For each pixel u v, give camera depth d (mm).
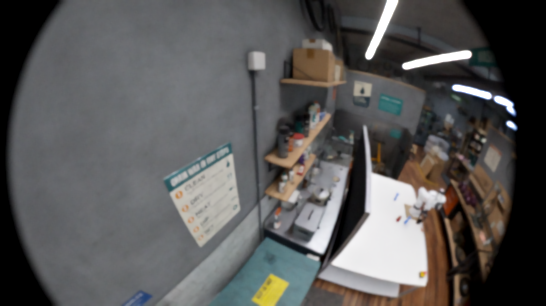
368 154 1283
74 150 176
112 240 284
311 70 849
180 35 325
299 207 1559
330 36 1809
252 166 906
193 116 483
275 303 739
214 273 849
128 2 143
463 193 1086
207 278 789
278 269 978
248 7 474
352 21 2399
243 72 614
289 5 705
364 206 779
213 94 524
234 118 662
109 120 250
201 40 392
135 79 276
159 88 347
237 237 988
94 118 211
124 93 264
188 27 331
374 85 2677
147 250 408
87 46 123
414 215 1321
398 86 2313
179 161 483
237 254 1070
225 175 713
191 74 419
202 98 490
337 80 1317
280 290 826
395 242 1128
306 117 1149
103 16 113
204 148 567
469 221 665
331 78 951
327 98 2383
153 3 201
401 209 1496
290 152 1037
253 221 1137
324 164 2229
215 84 515
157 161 409
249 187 945
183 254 580
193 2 292
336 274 1362
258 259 1060
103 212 263
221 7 380
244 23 502
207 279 792
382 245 1153
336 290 1320
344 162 2285
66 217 149
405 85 2187
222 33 444
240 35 516
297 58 853
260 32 603
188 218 570
